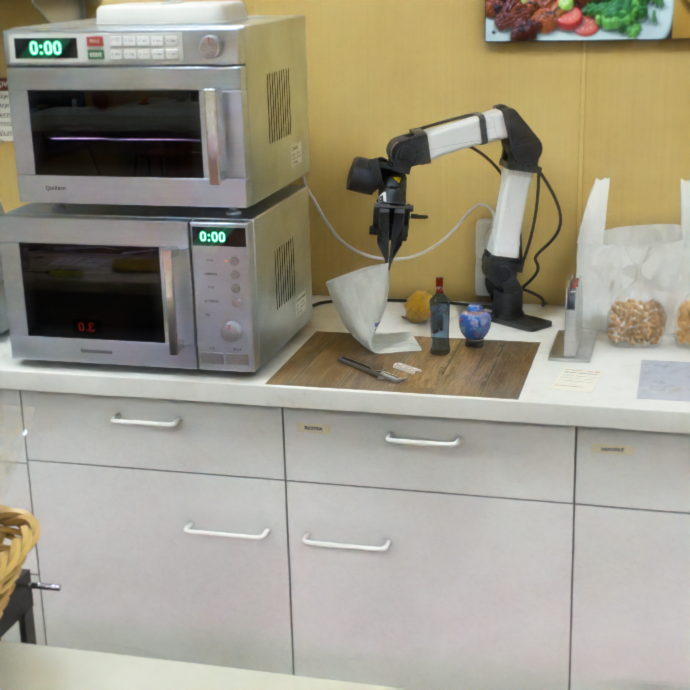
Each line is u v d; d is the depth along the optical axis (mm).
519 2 2682
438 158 2846
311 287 2748
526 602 2403
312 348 2603
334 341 2647
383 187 2611
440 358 2516
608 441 2270
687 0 2597
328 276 2995
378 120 2856
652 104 2695
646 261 2595
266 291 2448
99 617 2667
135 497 2559
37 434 2575
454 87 2792
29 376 2511
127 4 2452
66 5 2894
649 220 2766
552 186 2799
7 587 892
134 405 2498
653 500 2280
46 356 2516
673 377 2365
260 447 2453
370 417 2375
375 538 2446
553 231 2827
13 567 873
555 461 2306
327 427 2404
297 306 2652
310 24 2833
